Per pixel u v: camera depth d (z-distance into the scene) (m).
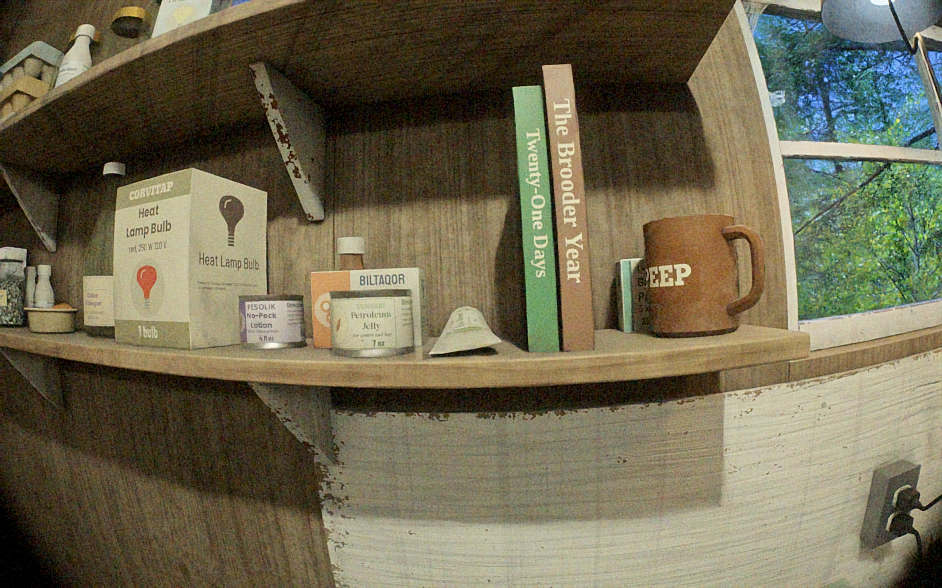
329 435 0.526
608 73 0.506
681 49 0.438
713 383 0.493
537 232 0.349
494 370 0.310
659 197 0.519
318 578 0.532
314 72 0.467
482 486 0.506
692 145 0.519
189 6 0.397
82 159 0.590
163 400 0.584
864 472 0.436
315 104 0.544
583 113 0.539
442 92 0.550
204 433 0.570
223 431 0.566
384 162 0.565
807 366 0.477
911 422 0.429
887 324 0.501
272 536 0.545
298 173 0.513
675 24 0.390
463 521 0.505
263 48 0.400
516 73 0.507
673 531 0.471
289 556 0.540
